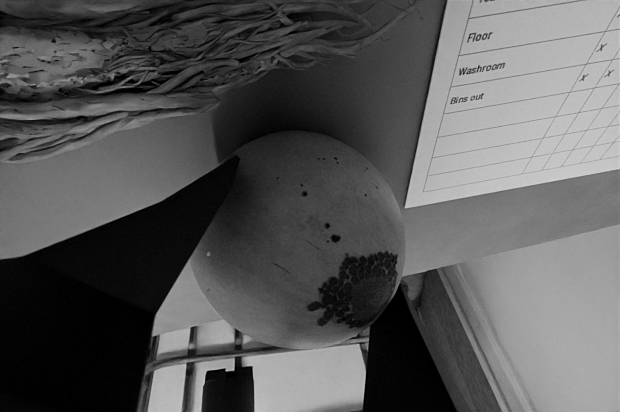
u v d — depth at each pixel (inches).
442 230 8.50
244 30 3.35
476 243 9.38
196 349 39.25
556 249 28.81
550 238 9.94
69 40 3.01
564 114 5.91
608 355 25.74
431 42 4.53
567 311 29.41
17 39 2.91
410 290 87.50
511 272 37.72
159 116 4.01
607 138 6.64
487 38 4.54
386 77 4.82
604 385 27.03
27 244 6.29
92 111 3.39
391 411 4.00
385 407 4.08
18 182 5.16
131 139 4.91
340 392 39.02
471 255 9.93
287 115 5.04
